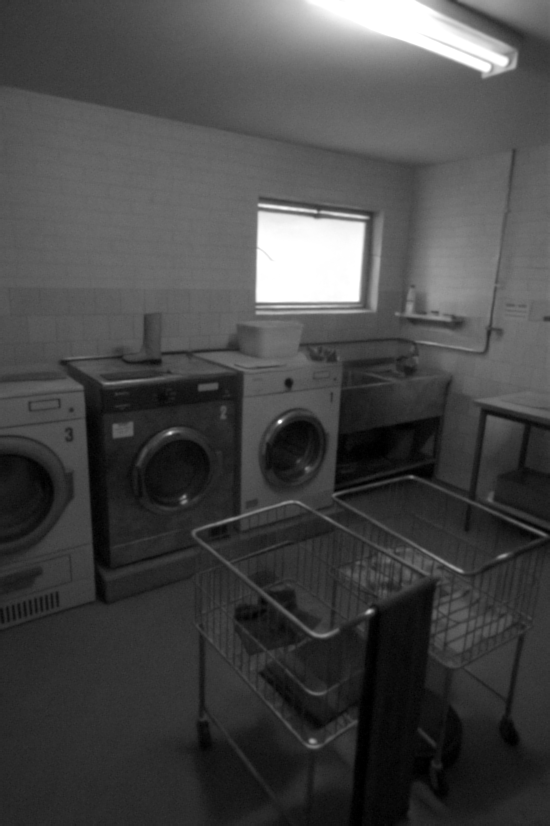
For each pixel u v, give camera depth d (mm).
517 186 3559
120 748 1836
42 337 2952
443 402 4154
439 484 4279
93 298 3060
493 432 3918
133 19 1856
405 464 4137
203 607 2619
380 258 4266
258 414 2960
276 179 3565
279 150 3528
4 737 1864
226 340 3625
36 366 2766
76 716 1961
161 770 1761
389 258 4322
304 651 1590
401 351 4571
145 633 2419
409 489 4158
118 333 3189
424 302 4307
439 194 4075
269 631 1700
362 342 4359
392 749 1365
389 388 3752
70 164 2838
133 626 2464
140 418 2563
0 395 2164
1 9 1814
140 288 3208
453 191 3970
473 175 3819
